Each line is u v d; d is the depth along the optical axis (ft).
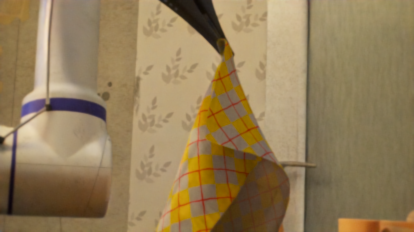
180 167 2.853
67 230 9.387
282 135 7.989
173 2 2.938
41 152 4.403
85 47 4.757
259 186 2.889
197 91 9.008
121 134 9.301
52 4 4.668
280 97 8.055
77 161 4.432
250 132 2.727
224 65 2.775
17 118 9.891
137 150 9.187
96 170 4.445
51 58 4.686
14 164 4.337
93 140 4.546
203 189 2.737
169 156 9.021
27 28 10.034
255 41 8.829
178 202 2.780
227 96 2.746
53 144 4.438
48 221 9.503
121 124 9.321
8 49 10.099
